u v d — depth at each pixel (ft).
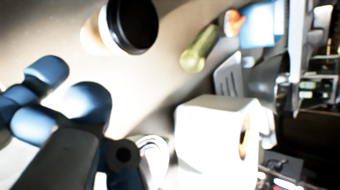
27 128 0.306
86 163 0.198
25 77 0.399
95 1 0.813
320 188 1.546
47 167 0.174
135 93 1.037
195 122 1.105
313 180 14.460
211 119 1.027
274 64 2.028
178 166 1.431
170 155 1.340
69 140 0.213
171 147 1.337
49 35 0.701
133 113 1.043
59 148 0.199
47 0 0.683
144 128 1.119
